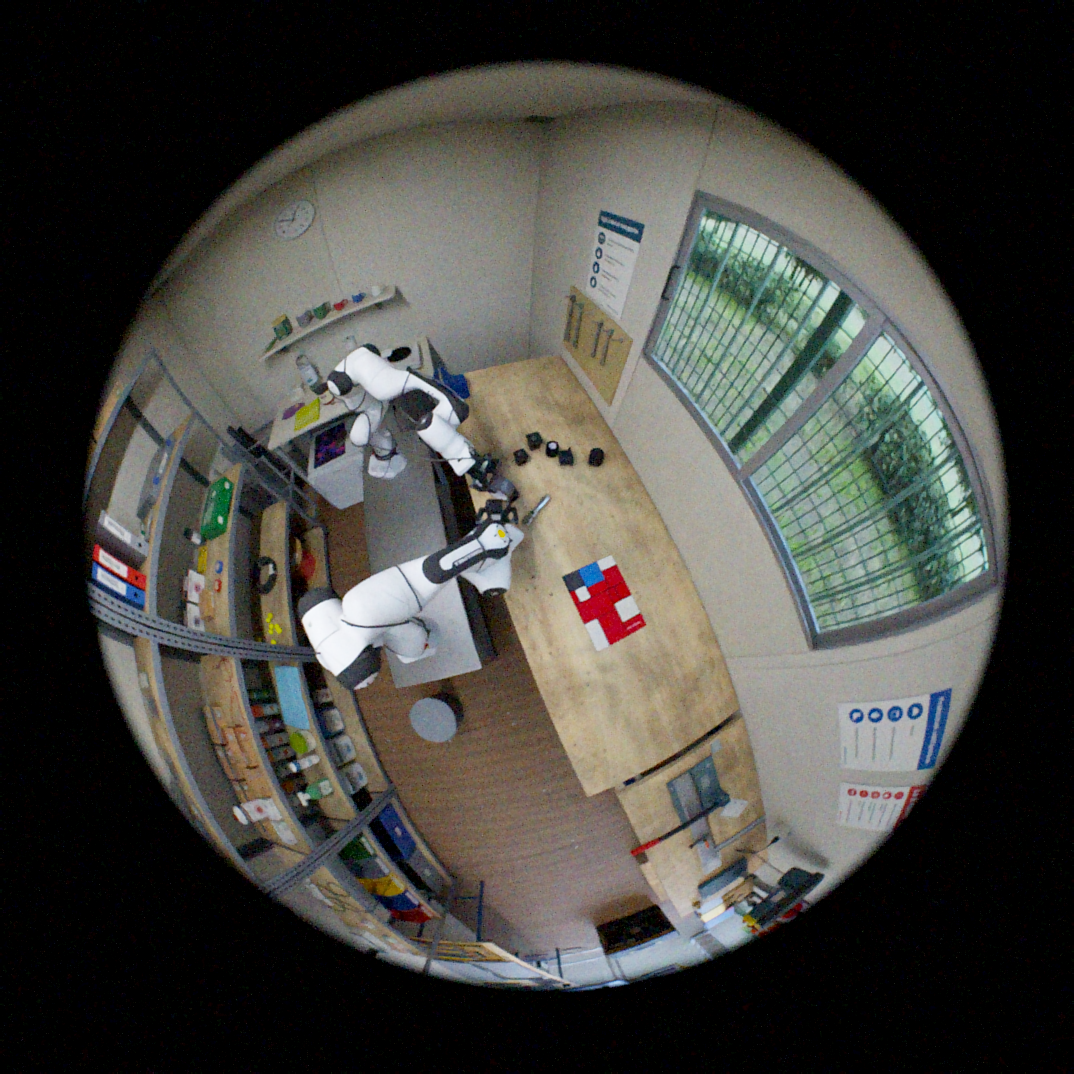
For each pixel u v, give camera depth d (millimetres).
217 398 909
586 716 841
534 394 1368
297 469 1468
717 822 618
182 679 352
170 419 471
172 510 548
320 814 659
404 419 2135
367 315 1221
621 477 1210
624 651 937
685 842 585
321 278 836
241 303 586
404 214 745
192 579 597
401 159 398
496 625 1781
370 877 445
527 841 1154
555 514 1120
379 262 952
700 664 924
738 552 779
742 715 845
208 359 661
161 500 347
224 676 553
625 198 510
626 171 407
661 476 1071
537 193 856
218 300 429
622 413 1178
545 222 977
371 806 888
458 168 582
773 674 678
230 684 550
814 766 420
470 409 1303
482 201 834
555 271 1157
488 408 1312
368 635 435
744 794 669
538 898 847
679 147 199
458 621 1098
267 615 1100
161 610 360
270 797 372
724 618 908
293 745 765
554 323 1434
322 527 1811
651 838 614
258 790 336
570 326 1256
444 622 1091
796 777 487
